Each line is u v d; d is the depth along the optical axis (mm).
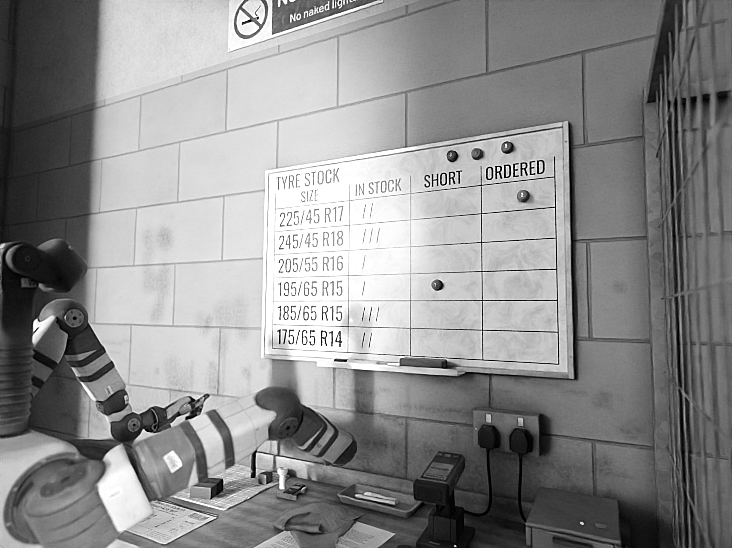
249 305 1525
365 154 1347
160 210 1751
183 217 1693
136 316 1773
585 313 1072
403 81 1324
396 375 1273
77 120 2031
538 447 1060
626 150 1056
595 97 1093
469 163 1207
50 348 978
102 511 611
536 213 1123
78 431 1884
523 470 1110
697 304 588
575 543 792
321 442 869
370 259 1320
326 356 1364
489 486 1089
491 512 1123
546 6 1158
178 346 1660
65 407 1933
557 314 1087
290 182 1467
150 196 1782
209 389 1580
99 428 1826
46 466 661
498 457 1137
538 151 1131
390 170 1310
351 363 1250
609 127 1075
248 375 1507
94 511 602
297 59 1503
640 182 1039
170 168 1742
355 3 1413
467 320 1182
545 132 1127
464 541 976
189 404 1228
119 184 1872
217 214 1618
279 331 1448
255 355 1500
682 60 1019
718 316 960
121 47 1925
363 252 1332
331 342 1360
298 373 1420
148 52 1844
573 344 1065
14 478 641
